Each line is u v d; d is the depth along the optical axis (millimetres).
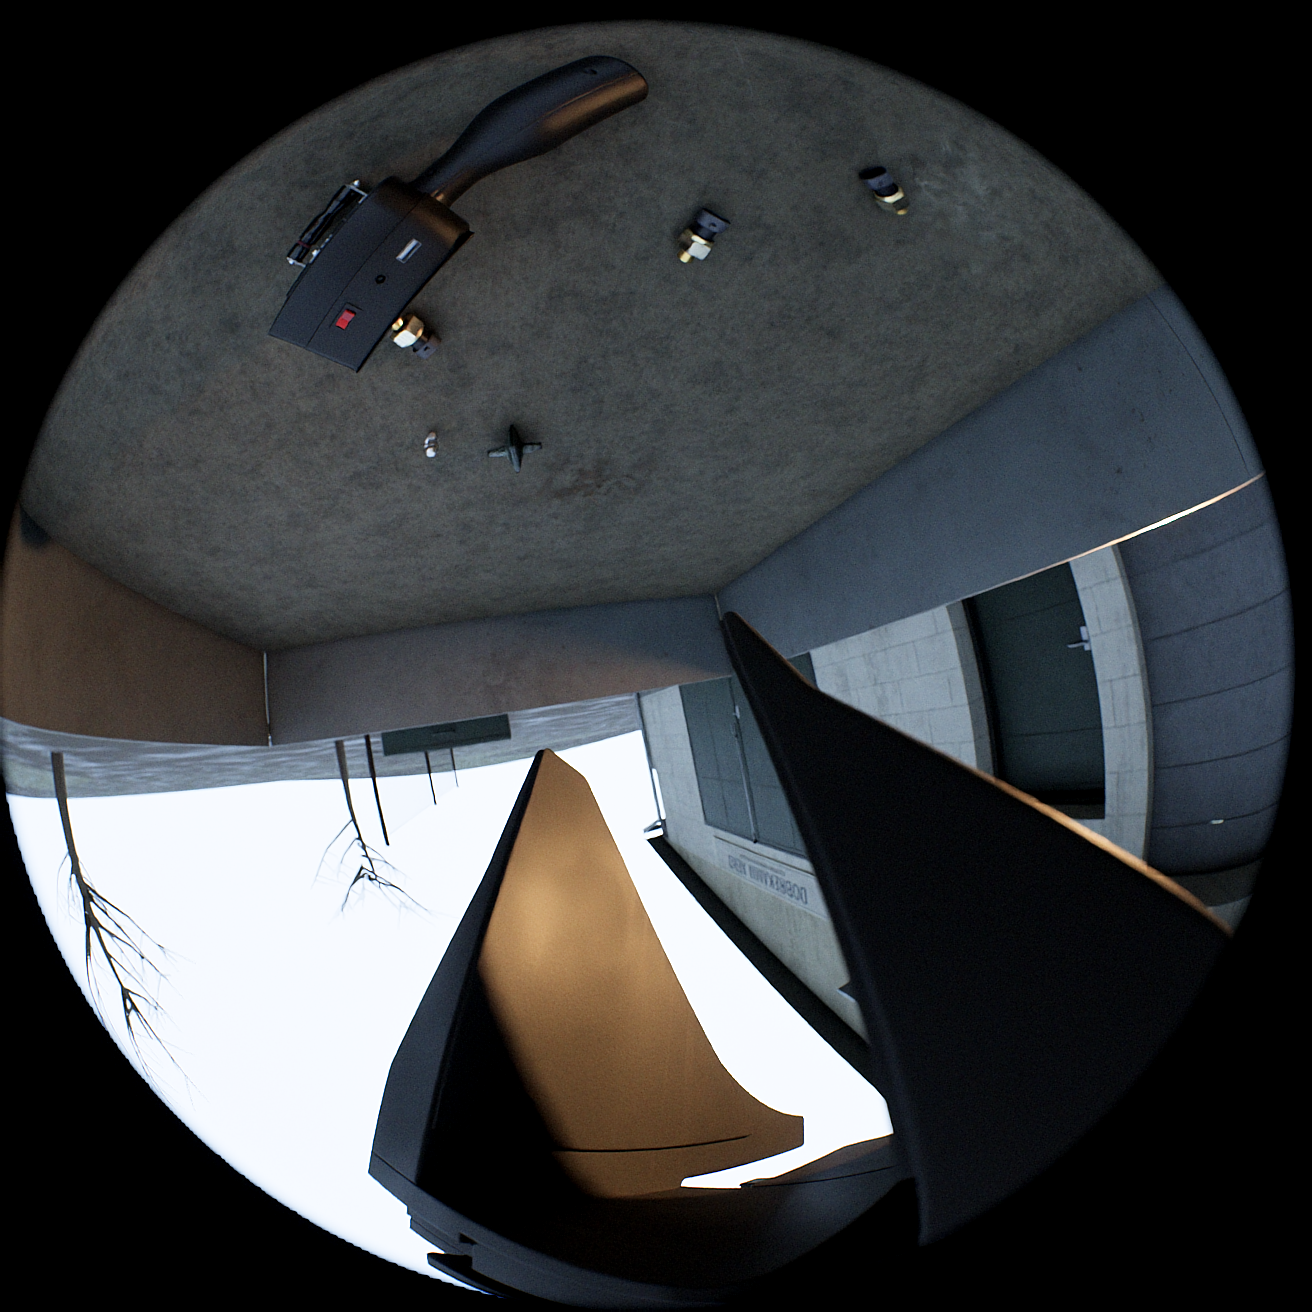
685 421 493
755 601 1188
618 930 66
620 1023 53
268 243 101
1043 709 1921
